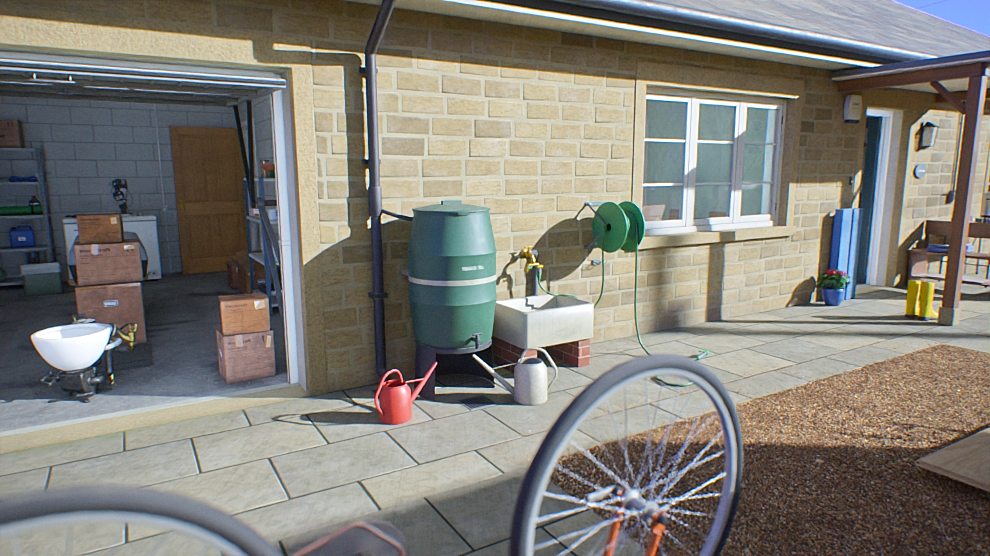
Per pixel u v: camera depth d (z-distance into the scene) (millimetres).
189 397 3884
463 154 4221
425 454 3087
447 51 4055
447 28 4030
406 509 2584
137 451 3135
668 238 5298
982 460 2803
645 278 5287
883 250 7543
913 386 4048
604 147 4852
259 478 2851
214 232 8736
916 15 10990
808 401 3784
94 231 4943
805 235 6404
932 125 7223
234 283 7489
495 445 3189
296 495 2699
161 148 8486
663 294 5431
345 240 3878
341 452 3113
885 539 2369
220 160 8661
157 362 4607
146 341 5158
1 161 7619
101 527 2462
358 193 3879
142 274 5143
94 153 8099
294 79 3578
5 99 7554
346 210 3852
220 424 3467
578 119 4684
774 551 2295
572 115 4650
